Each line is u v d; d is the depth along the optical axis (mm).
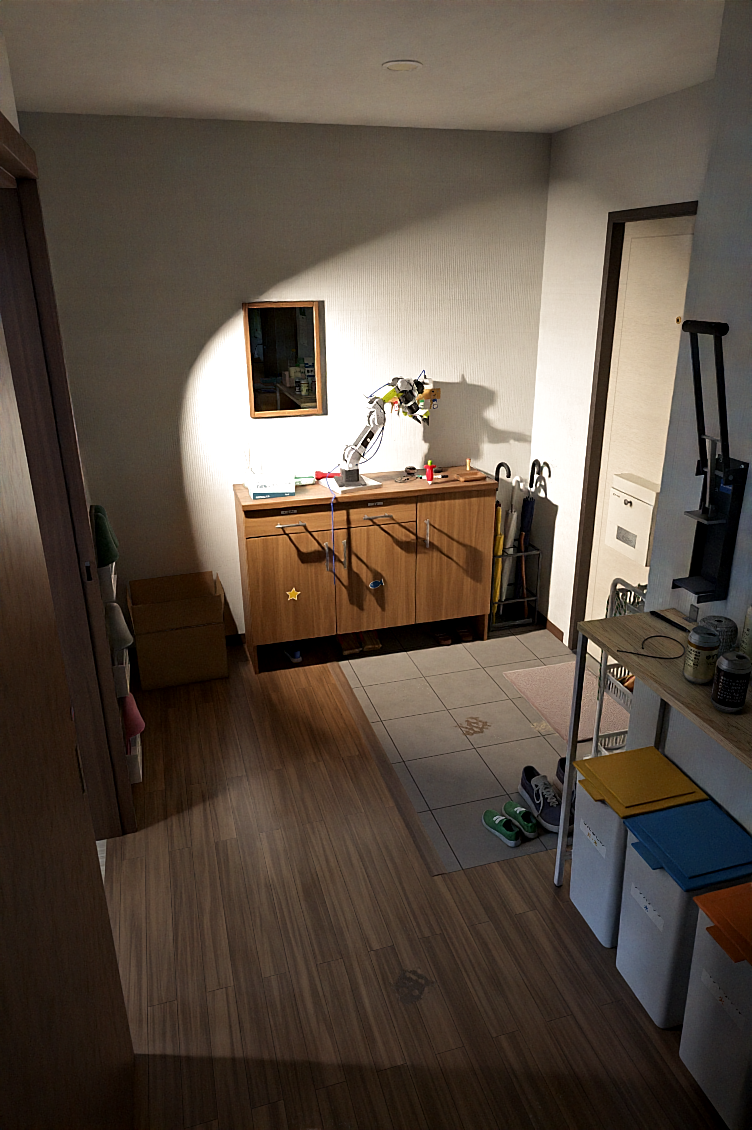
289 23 1889
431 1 1745
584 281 3332
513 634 3976
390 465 3790
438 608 3740
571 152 3317
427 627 3974
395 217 3384
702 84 2533
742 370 1775
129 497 3485
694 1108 1725
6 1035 791
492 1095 1756
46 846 1104
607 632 1974
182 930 2206
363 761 2958
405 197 3366
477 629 3975
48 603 1368
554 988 2016
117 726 2435
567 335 3514
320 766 2931
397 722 3211
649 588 2216
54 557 2188
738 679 1570
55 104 2761
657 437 3053
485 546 3692
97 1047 1341
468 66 2304
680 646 1897
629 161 2944
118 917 2252
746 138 1687
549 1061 1830
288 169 3195
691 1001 1752
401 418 3720
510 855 2475
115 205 3064
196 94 2629
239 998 1997
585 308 3347
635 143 2897
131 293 3192
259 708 3325
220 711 3305
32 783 1059
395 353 3599
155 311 3242
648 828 1880
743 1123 1645
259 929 2206
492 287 3619
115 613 2492
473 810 2683
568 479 3650
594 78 2465
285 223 3265
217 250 3227
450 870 2416
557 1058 1837
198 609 3408
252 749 3039
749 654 1729
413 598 3680
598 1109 1725
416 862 2450
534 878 2381
